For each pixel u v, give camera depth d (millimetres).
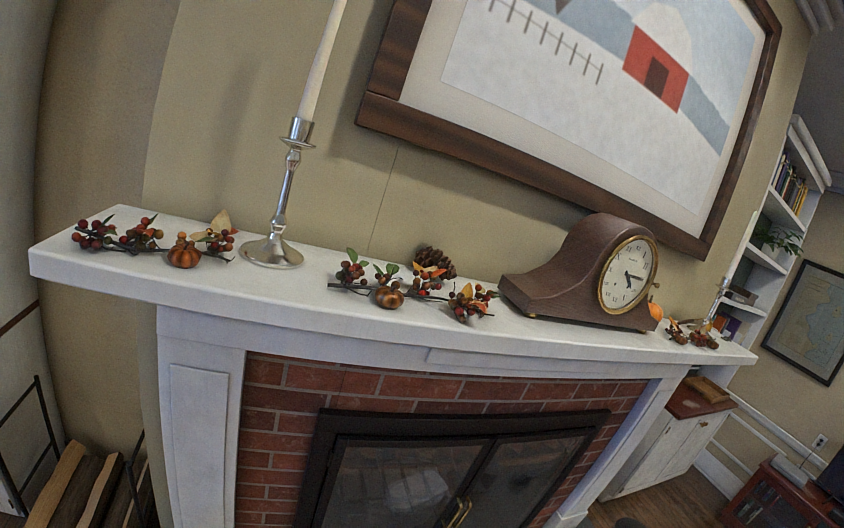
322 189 564
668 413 1662
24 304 796
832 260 1799
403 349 660
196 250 378
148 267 337
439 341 462
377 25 492
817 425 1664
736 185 894
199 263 391
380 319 425
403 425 766
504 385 846
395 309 460
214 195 514
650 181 759
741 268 1995
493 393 846
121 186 866
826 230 1862
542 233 724
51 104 712
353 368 696
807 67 1087
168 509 717
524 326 549
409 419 764
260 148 511
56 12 627
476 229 675
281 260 461
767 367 2123
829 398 1639
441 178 617
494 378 825
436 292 571
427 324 450
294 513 823
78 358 986
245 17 433
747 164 881
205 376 560
